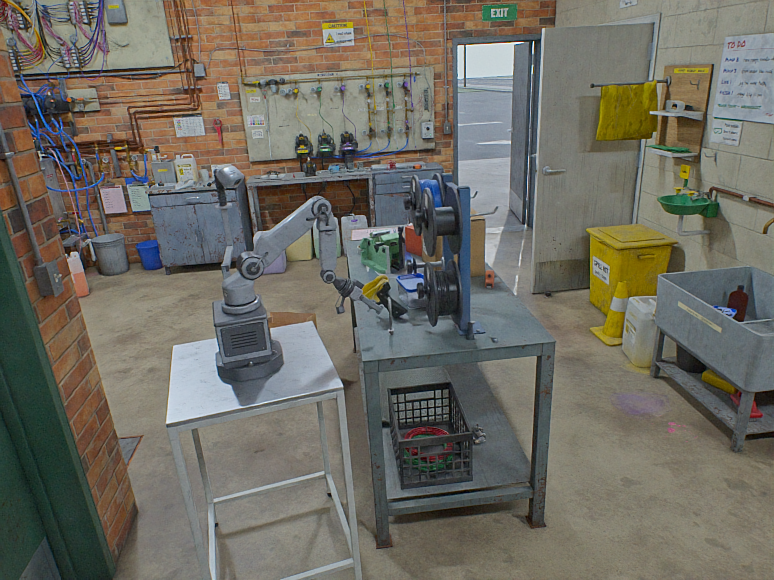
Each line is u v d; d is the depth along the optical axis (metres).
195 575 2.139
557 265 4.485
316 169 5.456
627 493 2.417
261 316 1.743
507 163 10.680
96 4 5.022
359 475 2.620
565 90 3.985
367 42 5.431
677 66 3.685
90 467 2.068
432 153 5.897
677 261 3.908
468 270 1.974
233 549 2.247
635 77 4.025
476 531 2.266
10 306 1.701
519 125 6.445
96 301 4.953
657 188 4.068
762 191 3.078
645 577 2.023
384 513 2.157
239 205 5.358
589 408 3.023
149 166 5.626
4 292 1.684
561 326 3.978
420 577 2.075
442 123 5.795
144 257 5.634
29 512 1.918
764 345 2.379
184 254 5.453
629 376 3.304
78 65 5.150
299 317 3.399
